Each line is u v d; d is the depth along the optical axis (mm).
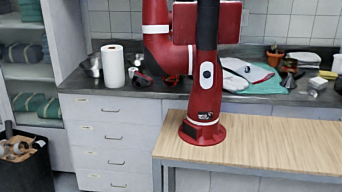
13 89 2087
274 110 1692
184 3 1141
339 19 1991
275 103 1643
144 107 1798
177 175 2001
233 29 1186
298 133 1366
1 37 1918
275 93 1683
